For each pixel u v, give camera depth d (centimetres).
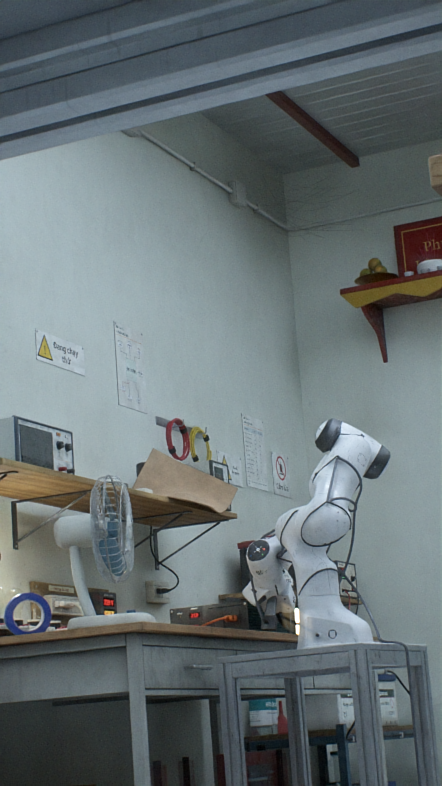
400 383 680.5
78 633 384.3
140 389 554.6
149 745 519.4
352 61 49.9
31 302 495.7
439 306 679.2
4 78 53.8
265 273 682.8
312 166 715.1
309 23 48.4
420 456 671.0
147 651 386.4
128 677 381.0
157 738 525.2
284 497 661.4
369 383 686.5
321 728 564.2
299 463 683.3
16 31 53.0
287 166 712.0
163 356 576.6
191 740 547.6
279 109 647.7
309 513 413.4
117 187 564.5
